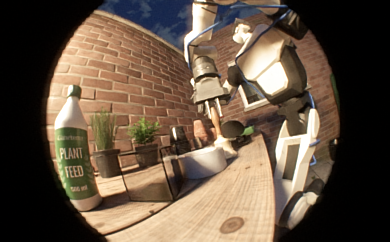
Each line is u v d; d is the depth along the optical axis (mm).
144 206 100
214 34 1849
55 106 192
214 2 155
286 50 215
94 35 381
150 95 766
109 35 502
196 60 331
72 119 82
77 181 62
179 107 1022
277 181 253
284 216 139
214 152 198
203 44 2010
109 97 492
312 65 797
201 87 338
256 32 252
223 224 56
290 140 286
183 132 650
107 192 134
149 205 103
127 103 592
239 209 69
